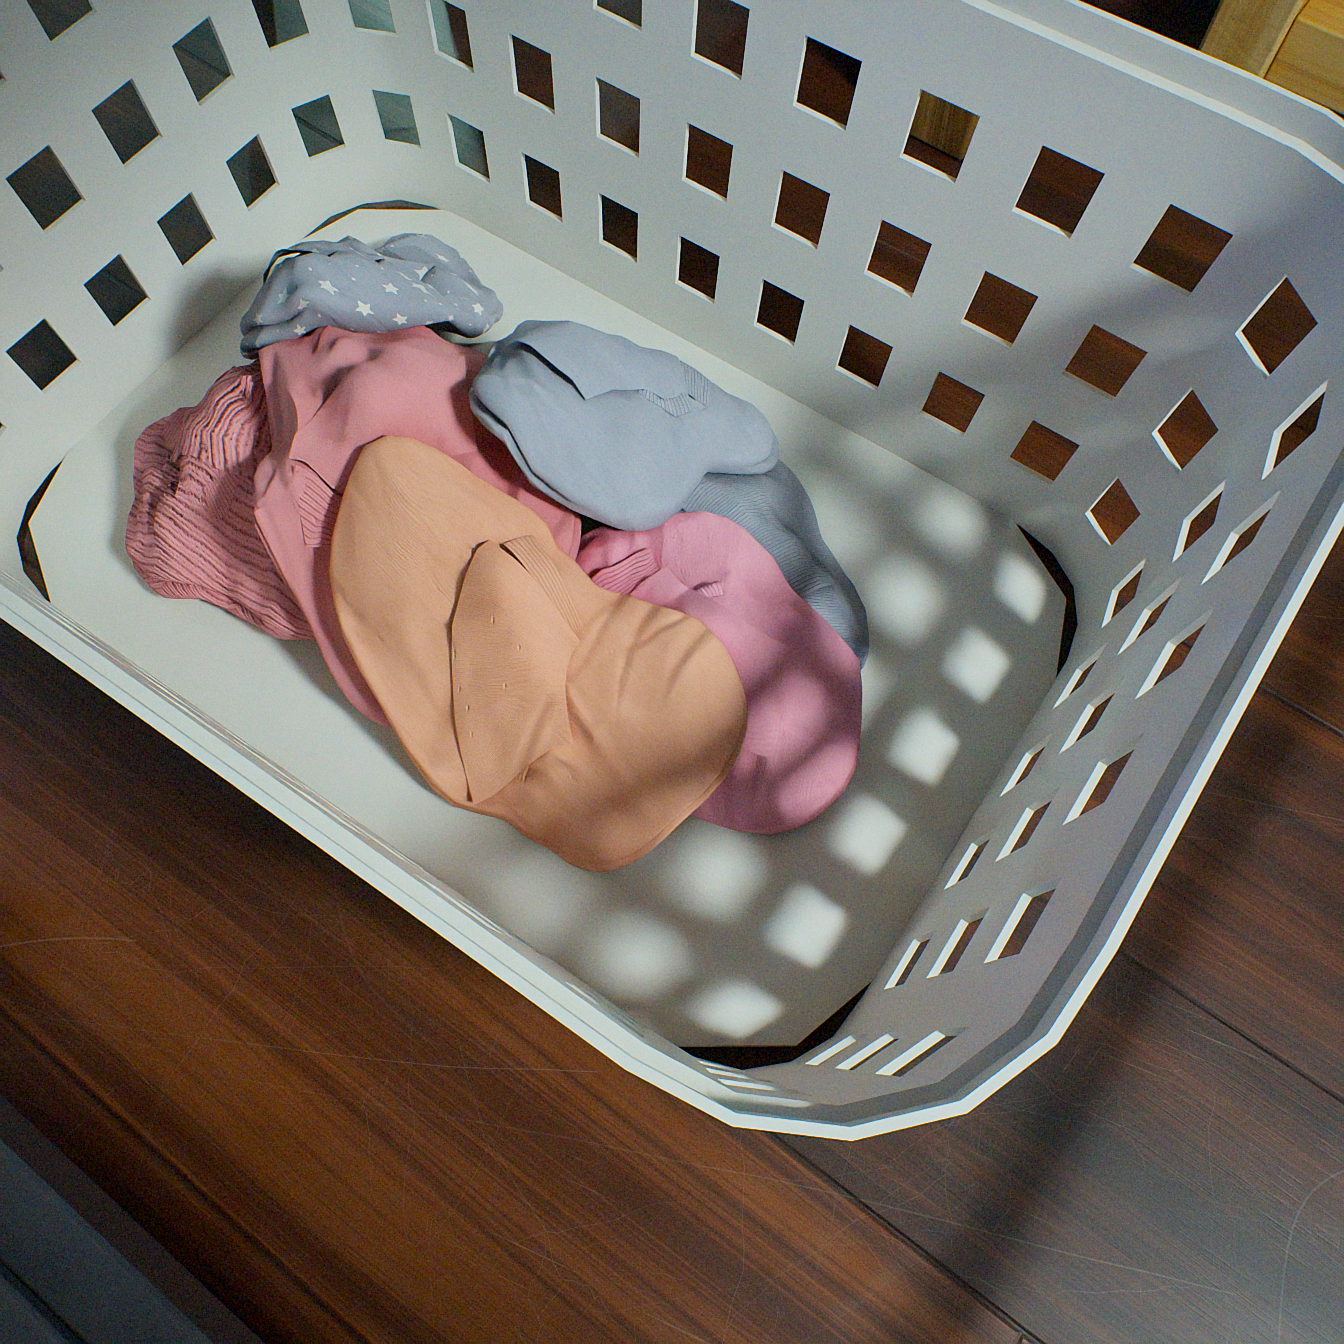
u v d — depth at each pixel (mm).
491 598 481
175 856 558
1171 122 440
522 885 548
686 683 482
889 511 632
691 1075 291
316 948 540
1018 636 602
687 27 530
